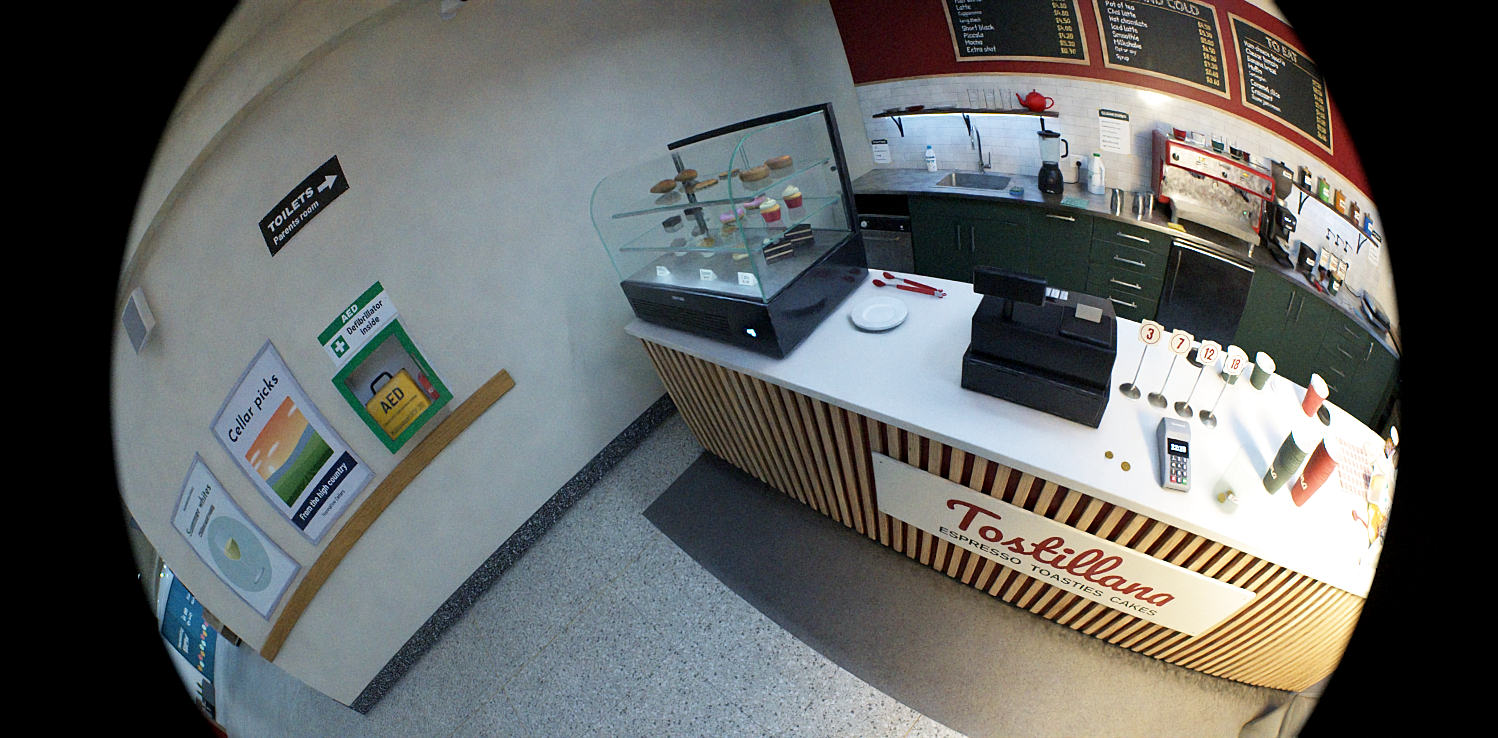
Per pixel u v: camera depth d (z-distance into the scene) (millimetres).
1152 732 480
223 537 515
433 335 1484
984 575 1101
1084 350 618
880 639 1272
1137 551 576
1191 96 790
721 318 1258
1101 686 759
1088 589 750
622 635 1549
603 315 2157
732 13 2004
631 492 2238
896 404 930
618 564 1869
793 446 1408
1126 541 594
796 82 2634
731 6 1972
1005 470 770
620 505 2182
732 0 1954
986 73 1719
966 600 1266
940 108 1989
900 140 2504
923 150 2443
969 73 1795
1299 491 223
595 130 1756
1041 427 736
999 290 705
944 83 1966
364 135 905
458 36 1006
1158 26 641
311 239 877
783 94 2585
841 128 2750
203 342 444
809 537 1717
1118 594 669
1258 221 718
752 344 1238
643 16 1625
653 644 1488
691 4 1781
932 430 840
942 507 1008
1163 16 559
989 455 757
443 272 1443
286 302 847
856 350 1129
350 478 1230
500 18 1104
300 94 515
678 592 1671
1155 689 606
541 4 1205
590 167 1819
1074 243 1680
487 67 1202
